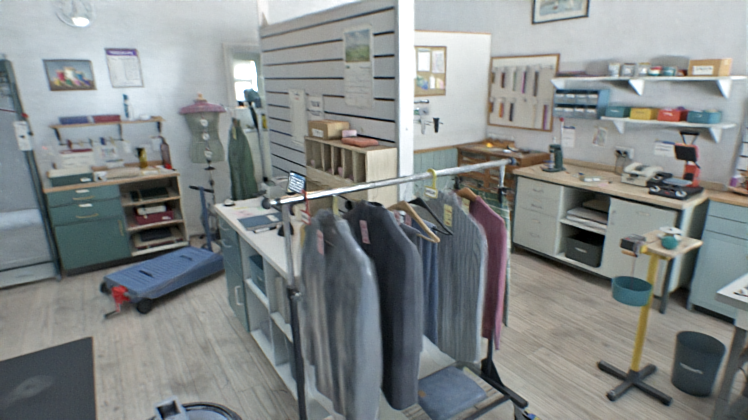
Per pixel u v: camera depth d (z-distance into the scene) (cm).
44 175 421.6
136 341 307.2
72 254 402.6
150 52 444.5
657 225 318.0
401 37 196.3
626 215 335.7
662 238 223.4
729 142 322.9
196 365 280.3
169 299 364.6
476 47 482.2
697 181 331.6
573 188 371.5
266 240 239.2
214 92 486.5
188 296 369.0
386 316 169.6
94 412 241.7
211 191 392.2
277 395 252.5
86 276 410.5
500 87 488.1
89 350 297.2
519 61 461.1
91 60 419.9
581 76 384.8
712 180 336.1
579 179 372.2
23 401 251.1
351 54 231.5
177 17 450.0
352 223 182.9
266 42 331.2
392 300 161.7
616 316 326.1
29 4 386.5
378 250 166.2
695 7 325.7
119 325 327.6
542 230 405.9
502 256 184.5
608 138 398.1
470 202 197.6
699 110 322.5
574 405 240.4
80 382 265.8
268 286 243.9
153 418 204.8
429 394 220.4
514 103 476.0
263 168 345.0
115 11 420.9
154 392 256.9
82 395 255.0
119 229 418.7
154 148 467.3
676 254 217.2
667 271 319.0
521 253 442.3
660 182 340.1
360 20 219.6
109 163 441.2
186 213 501.3
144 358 288.4
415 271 155.7
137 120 436.5
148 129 460.1
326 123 239.4
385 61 208.0
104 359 288.2
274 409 241.9
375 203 174.9
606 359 278.0
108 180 407.3
